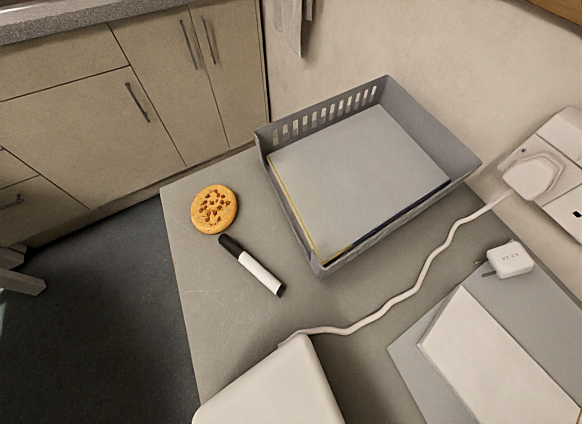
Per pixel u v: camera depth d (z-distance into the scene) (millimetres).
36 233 1157
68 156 989
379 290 321
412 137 455
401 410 258
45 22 674
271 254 343
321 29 660
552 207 287
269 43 1061
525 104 305
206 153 1373
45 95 814
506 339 279
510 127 328
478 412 245
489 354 271
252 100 1284
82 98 875
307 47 764
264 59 1200
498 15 299
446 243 349
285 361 206
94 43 787
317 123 448
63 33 734
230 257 340
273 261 338
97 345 1062
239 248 329
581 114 257
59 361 1029
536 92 291
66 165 1010
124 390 984
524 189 288
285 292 317
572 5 234
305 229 346
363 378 272
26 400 962
